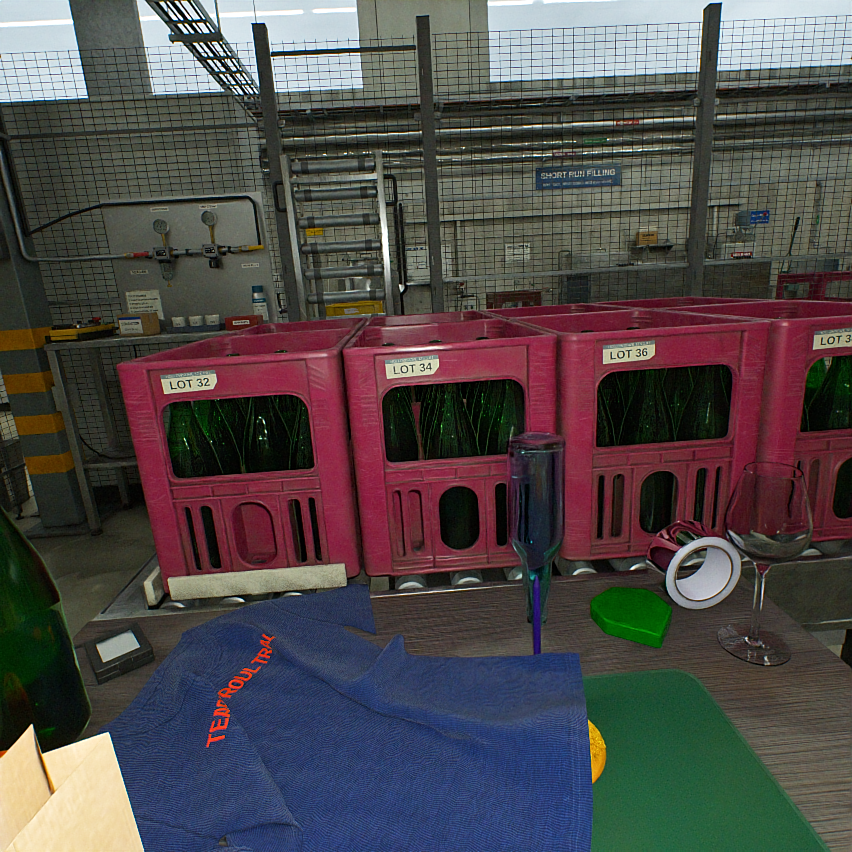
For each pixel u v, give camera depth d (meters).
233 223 2.591
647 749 0.502
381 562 0.807
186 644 0.700
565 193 6.240
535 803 0.449
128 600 0.828
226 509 0.783
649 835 0.426
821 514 0.837
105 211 2.547
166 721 0.569
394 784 0.483
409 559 0.820
